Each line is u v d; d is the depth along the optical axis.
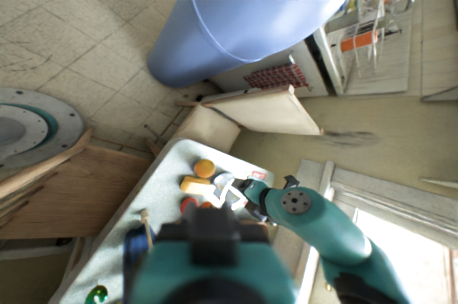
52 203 0.441
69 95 0.770
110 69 0.873
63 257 0.637
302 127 0.543
